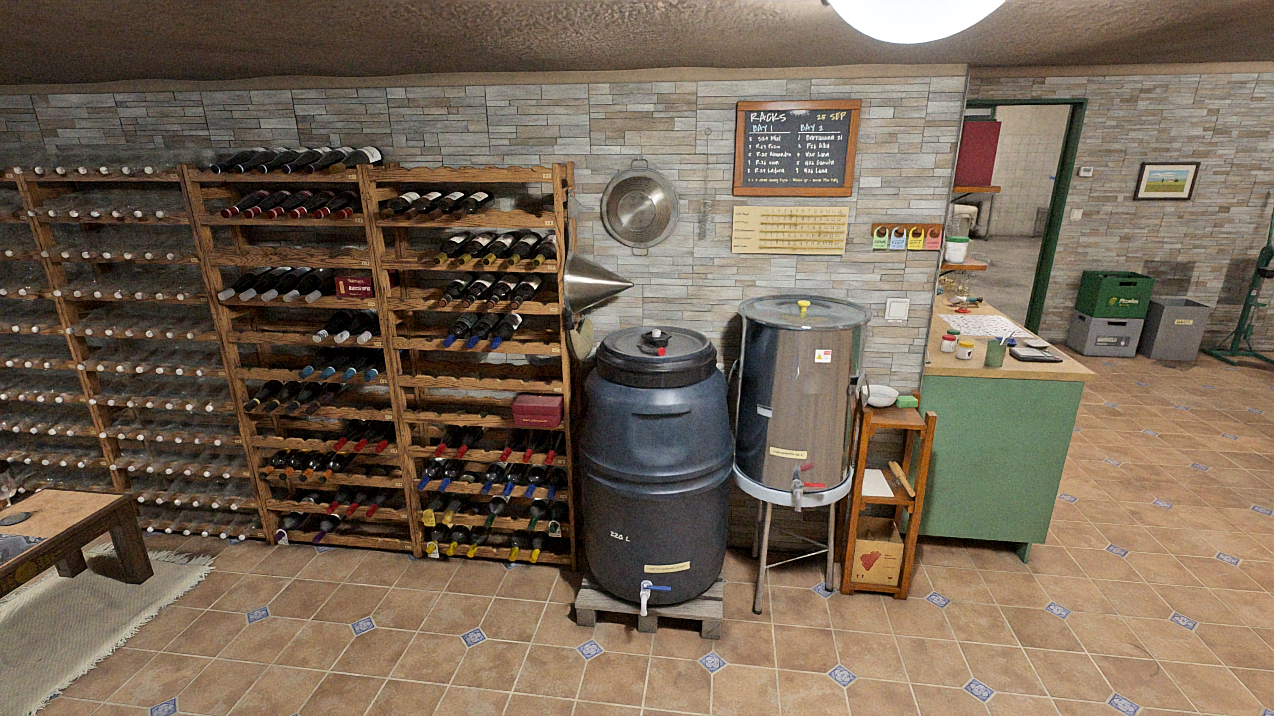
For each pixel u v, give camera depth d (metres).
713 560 2.383
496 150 2.459
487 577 2.717
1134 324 5.254
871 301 2.444
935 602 2.551
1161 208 5.233
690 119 2.318
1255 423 4.111
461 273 2.646
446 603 2.566
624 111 2.341
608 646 2.342
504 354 2.742
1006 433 2.591
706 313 2.553
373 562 2.820
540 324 2.675
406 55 1.960
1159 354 5.284
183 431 2.815
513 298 2.409
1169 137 5.062
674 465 2.147
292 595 2.618
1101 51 4.176
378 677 2.215
